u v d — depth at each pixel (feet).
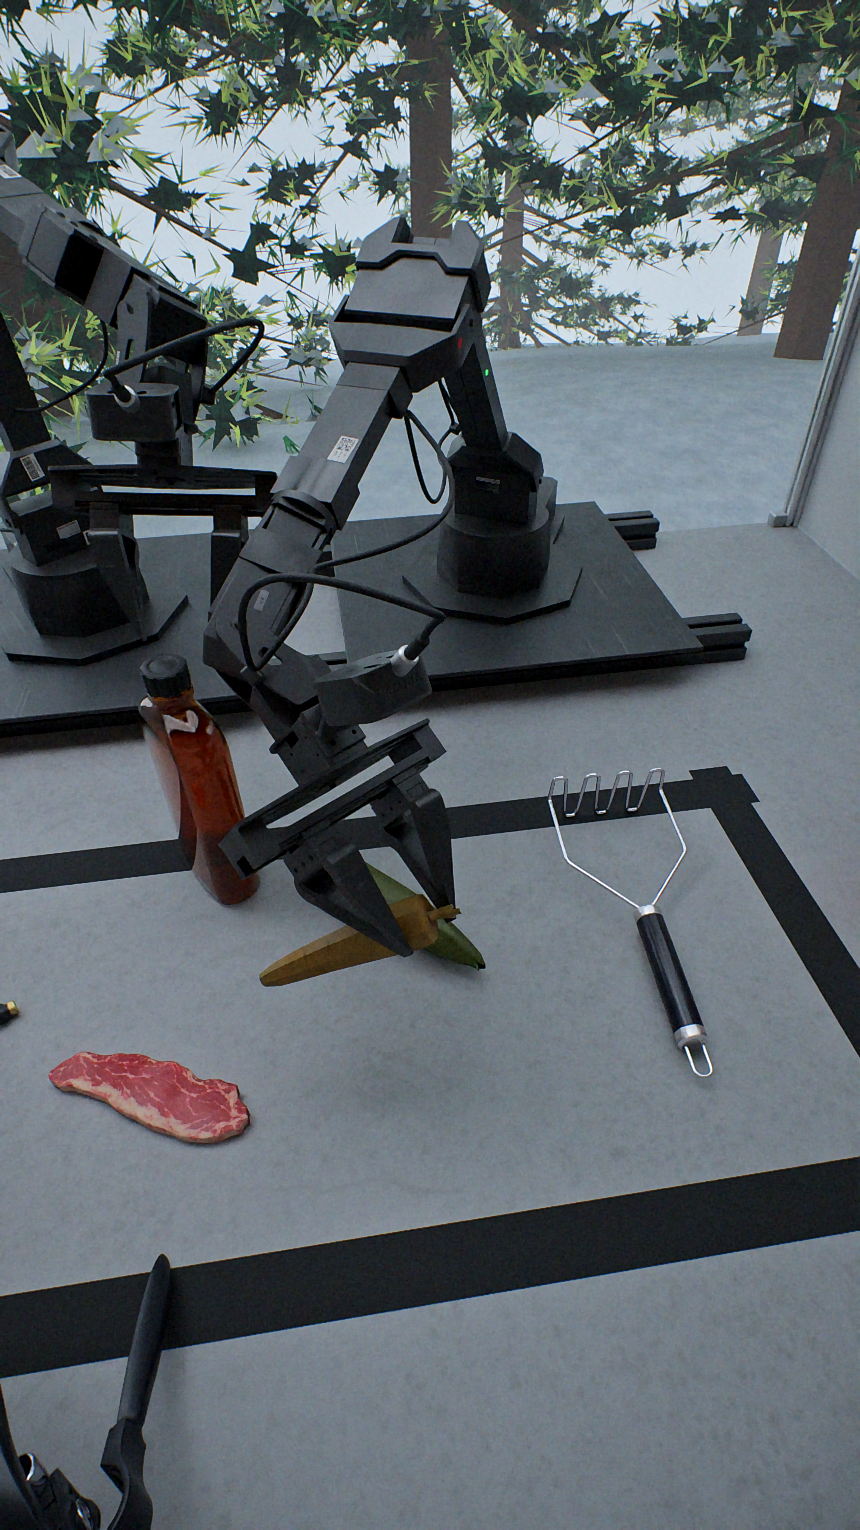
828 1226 1.559
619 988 1.962
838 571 3.509
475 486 2.927
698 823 2.377
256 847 1.397
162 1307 1.414
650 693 2.861
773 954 2.030
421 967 2.015
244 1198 1.612
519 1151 1.674
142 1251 1.543
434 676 2.710
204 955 2.050
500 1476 1.292
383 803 1.649
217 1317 1.460
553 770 2.561
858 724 2.714
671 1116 1.725
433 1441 1.326
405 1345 1.425
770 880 2.209
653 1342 1.423
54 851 2.327
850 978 1.973
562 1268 1.511
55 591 2.738
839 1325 1.439
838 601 3.319
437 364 1.877
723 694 2.851
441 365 1.885
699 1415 1.346
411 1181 1.632
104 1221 1.584
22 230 1.865
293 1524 1.253
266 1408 1.361
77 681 2.701
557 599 3.007
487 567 2.950
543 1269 1.510
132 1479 1.153
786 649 3.059
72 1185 1.635
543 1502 1.268
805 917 2.113
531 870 2.249
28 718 2.565
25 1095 1.779
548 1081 1.787
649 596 3.072
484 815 2.413
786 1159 1.655
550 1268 1.511
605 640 2.847
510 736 2.691
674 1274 1.502
